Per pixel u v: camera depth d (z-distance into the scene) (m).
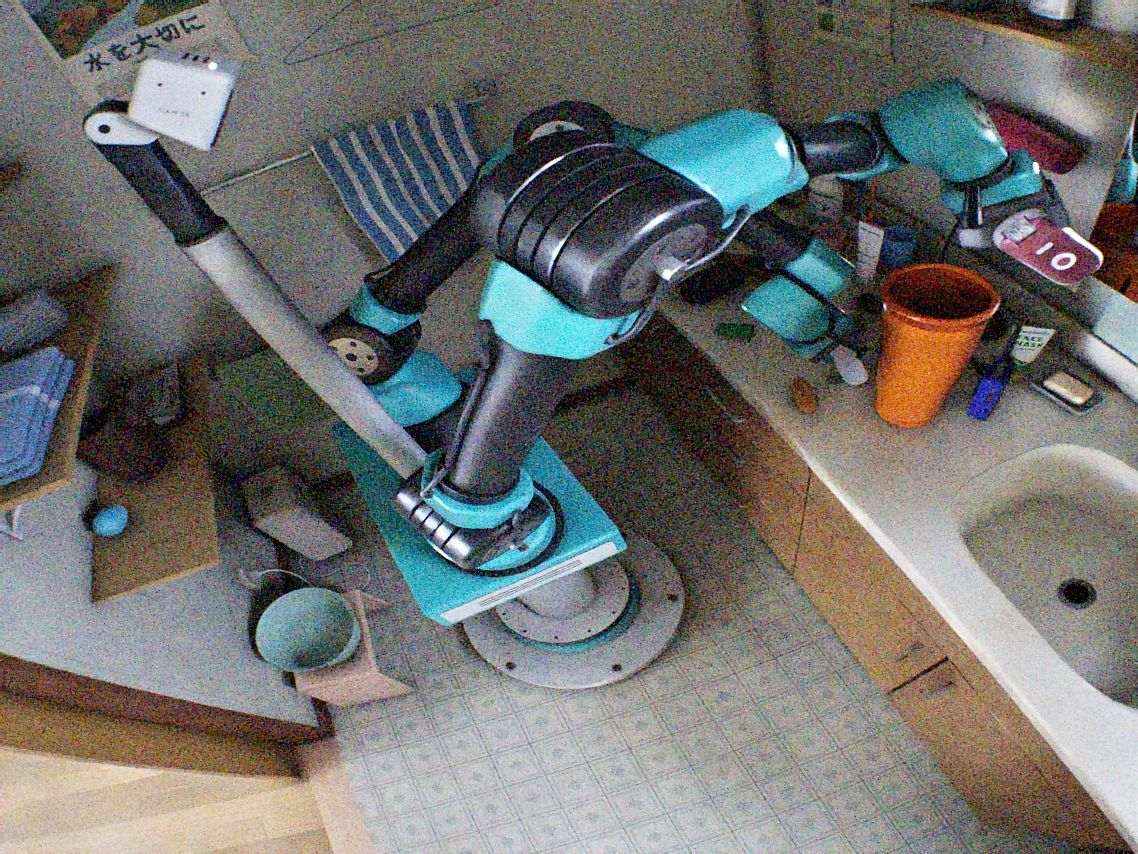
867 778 1.234
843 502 0.935
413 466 0.928
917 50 0.919
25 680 0.799
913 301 0.859
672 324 1.263
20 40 0.786
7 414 0.783
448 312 1.661
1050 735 0.637
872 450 0.960
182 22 0.877
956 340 0.761
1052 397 0.945
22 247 1.088
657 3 1.135
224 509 1.717
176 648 1.166
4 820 1.386
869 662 1.267
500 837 1.273
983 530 0.959
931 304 0.859
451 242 0.833
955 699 0.908
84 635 0.946
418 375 1.009
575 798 1.317
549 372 0.467
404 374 0.994
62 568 0.990
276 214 1.268
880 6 0.912
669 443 1.971
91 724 0.947
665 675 1.495
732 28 1.228
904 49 0.943
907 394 0.891
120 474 1.141
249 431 1.751
